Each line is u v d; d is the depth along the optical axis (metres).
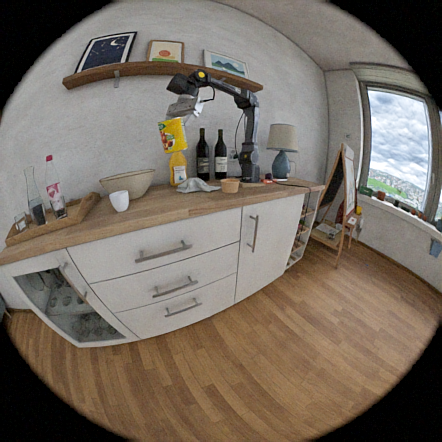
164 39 0.331
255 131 0.580
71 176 0.450
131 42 0.239
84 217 0.338
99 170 0.534
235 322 0.774
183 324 0.604
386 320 0.402
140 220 0.330
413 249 0.627
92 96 0.341
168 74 0.481
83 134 0.411
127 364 0.406
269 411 0.196
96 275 0.307
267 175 0.767
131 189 0.447
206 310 0.646
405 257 0.740
